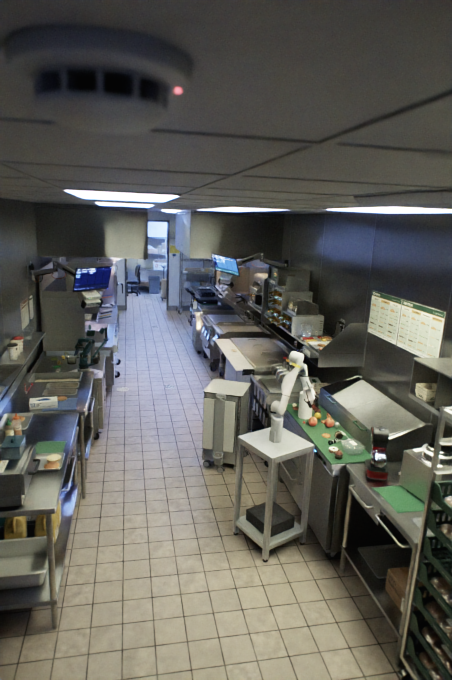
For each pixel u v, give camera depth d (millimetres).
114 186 2042
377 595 3274
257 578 3725
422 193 1521
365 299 4791
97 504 4589
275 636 3213
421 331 3874
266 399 5308
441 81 391
